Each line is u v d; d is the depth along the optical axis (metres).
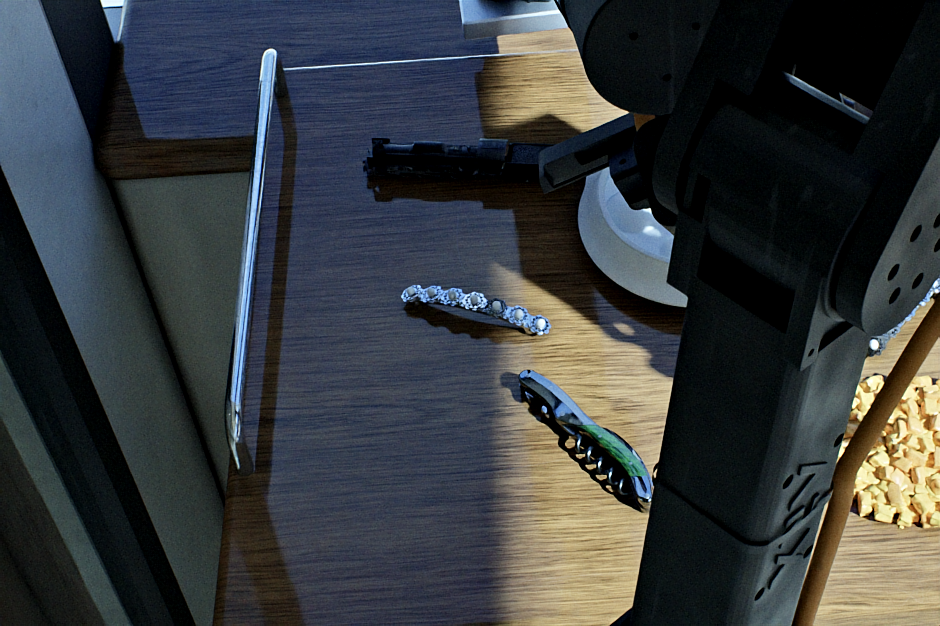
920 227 0.515
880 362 0.980
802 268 0.517
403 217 1.070
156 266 1.317
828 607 0.879
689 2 0.614
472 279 1.034
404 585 0.896
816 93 0.537
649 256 0.996
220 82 1.249
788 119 0.523
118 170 1.217
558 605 0.884
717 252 0.555
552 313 1.014
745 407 0.573
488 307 1.000
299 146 1.115
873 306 0.517
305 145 1.116
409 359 0.995
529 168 1.071
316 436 0.961
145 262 1.315
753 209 0.522
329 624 0.882
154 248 1.302
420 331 1.009
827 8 0.538
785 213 0.516
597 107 1.128
